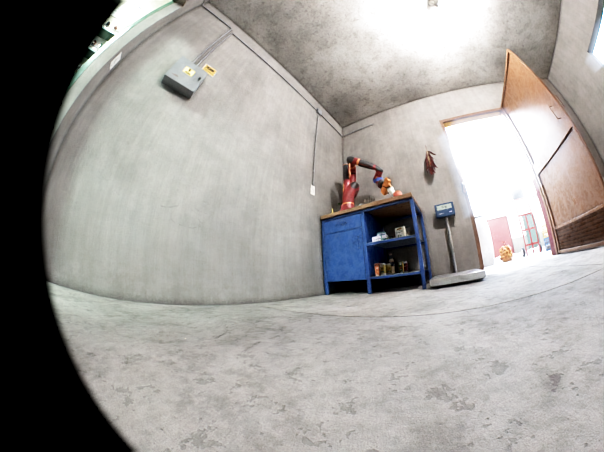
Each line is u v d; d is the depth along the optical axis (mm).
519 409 81
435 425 105
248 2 713
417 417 124
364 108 2705
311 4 997
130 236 388
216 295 838
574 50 710
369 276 1678
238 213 1133
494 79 2001
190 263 729
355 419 130
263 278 1223
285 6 935
